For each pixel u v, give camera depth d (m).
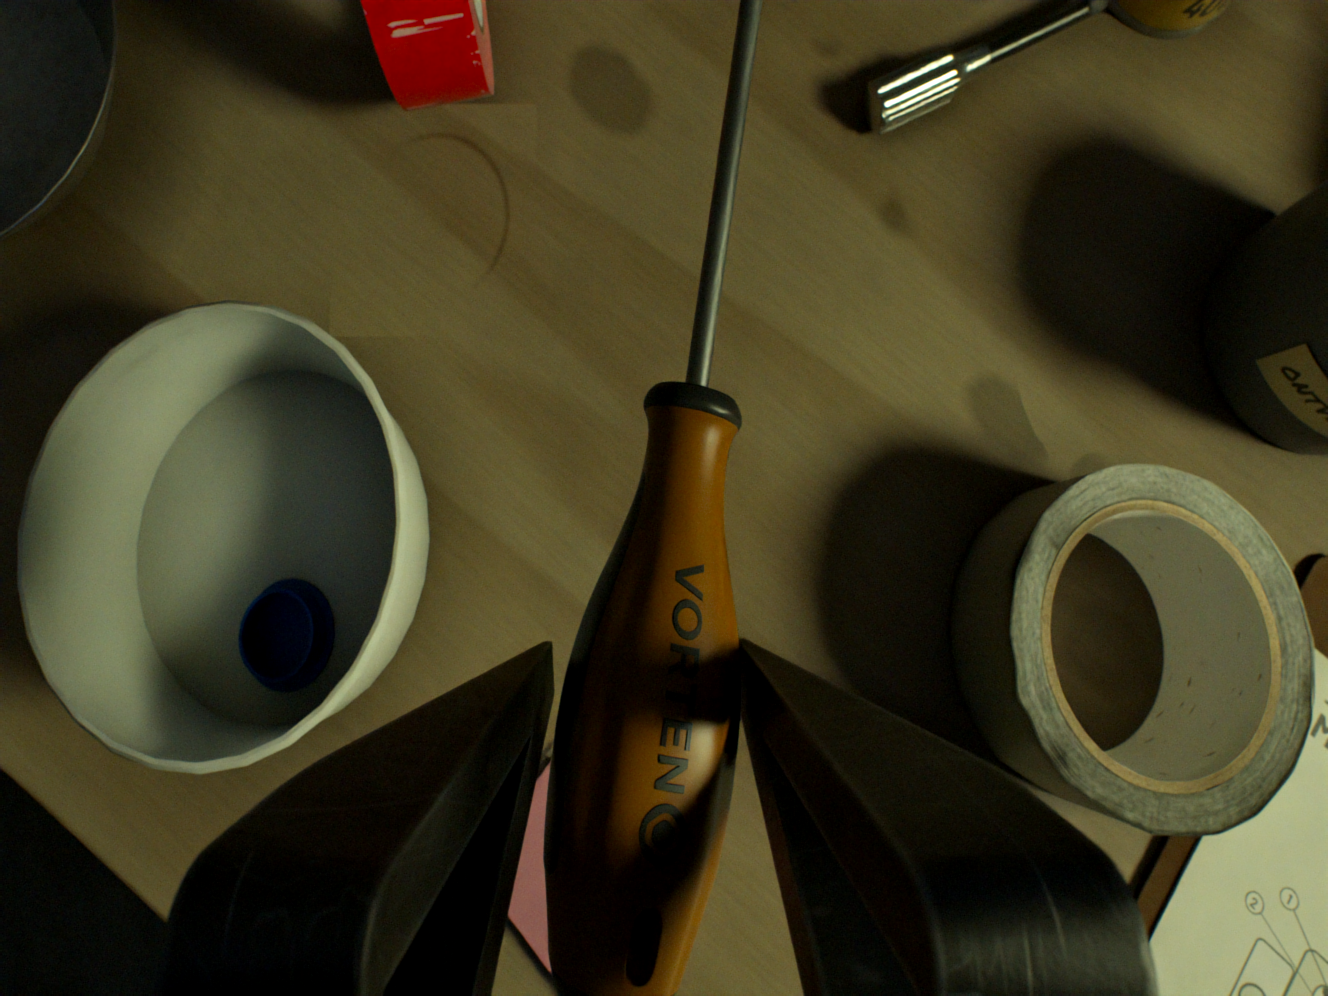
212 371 0.292
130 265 0.317
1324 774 0.290
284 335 0.275
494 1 0.337
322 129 0.327
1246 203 0.327
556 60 0.333
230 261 0.318
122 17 0.333
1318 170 0.330
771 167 0.327
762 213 0.324
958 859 0.069
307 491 0.301
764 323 0.317
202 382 0.294
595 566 0.302
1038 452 0.311
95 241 0.319
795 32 0.337
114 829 0.286
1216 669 0.273
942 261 0.322
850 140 0.330
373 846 0.073
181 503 0.300
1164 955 0.281
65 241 0.319
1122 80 0.335
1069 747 0.248
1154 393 0.315
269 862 0.070
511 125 0.329
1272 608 0.255
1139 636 0.301
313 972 0.065
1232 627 0.267
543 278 0.319
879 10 0.339
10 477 0.304
